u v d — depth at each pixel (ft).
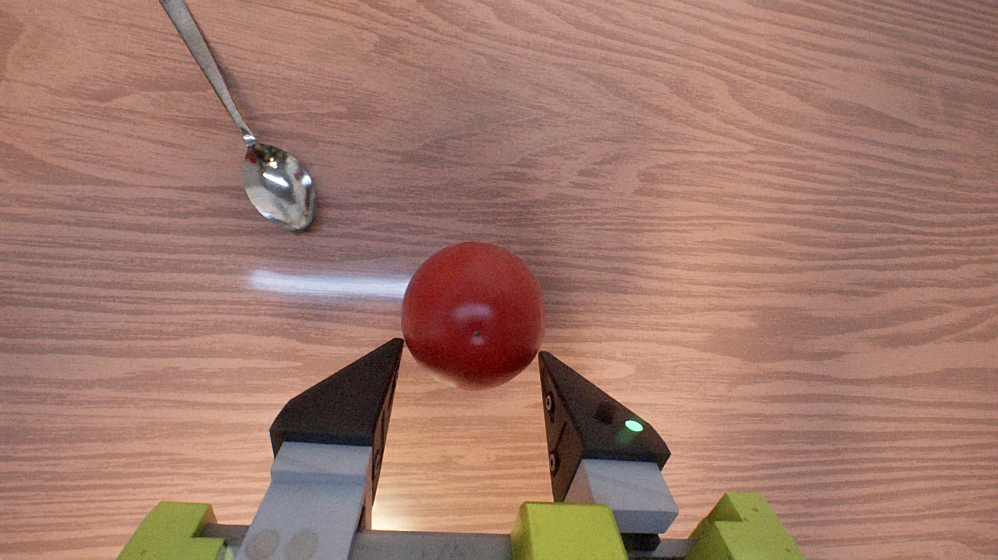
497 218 0.675
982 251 0.901
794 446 0.765
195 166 0.587
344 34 0.643
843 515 0.779
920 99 0.891
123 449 0.547
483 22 0.692
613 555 0.262
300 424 0.319
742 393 0.749
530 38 0.707
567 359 0.684
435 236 0.652
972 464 0.855
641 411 0.705
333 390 0.372
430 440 0.630
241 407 0.579
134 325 0.559
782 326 0.777
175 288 0.572
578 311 0.693
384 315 0.628
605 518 0.284
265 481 0.580
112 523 0.539
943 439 0.842
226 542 0.294
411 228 0.645
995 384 0.883
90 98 0.565
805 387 0.779
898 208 0.857
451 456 0.635
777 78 0.812
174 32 0.592
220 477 0.568
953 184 0.895
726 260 0.760
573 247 0.699
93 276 0.552
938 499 0.830
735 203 0.772
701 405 0.730
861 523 0.786
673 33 0.768
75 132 0.559
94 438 0.541
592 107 0.723
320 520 0.281
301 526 0.275
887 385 0.820
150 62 0.583
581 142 0.715
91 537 0.533
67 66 0.561
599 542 0.268
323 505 0.290
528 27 0.708
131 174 0.570
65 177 0.553
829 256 0.810
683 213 0.748
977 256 0.896
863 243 0.831
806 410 0.776
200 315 0.576
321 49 0.634
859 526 0.785
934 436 0.838
